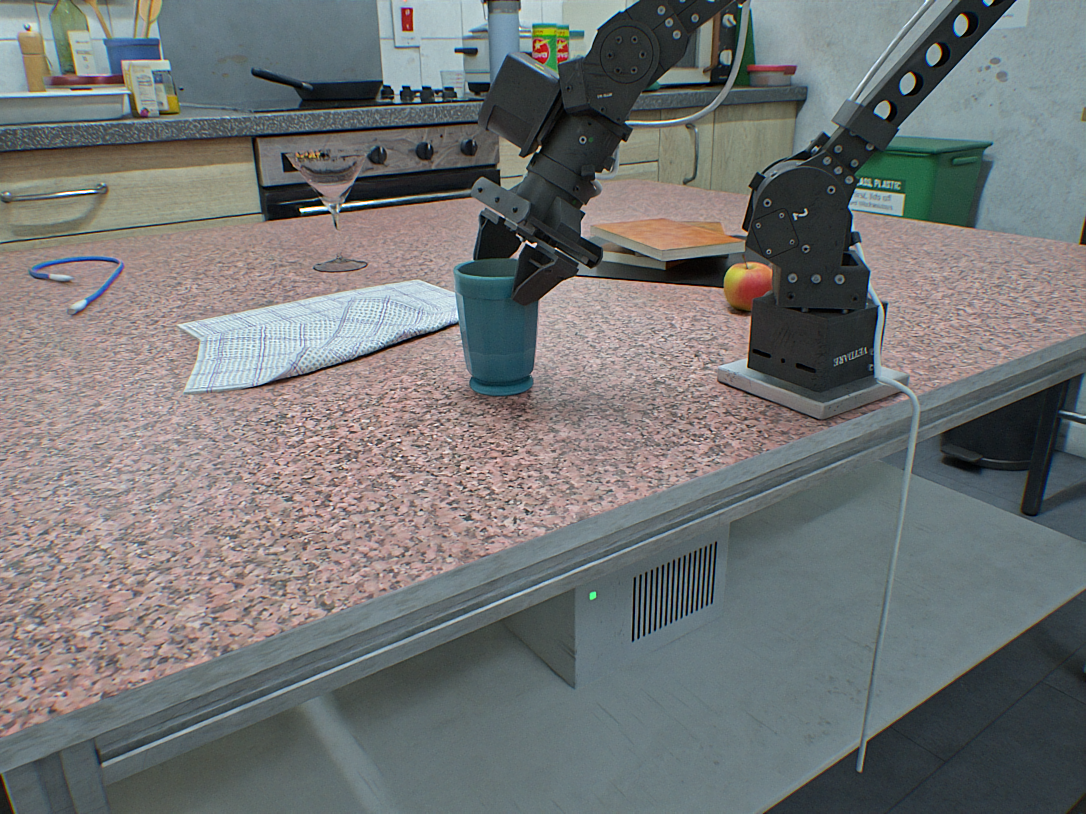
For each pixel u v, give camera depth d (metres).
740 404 0.761
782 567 1.392
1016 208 2.272
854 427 0.732
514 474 0.641
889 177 2.220
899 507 0.761
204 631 0.470
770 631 1.238
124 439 0.713
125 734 0.444
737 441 0.688
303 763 1.020
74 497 0.618
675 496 0.624
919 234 1.454
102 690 0.427
